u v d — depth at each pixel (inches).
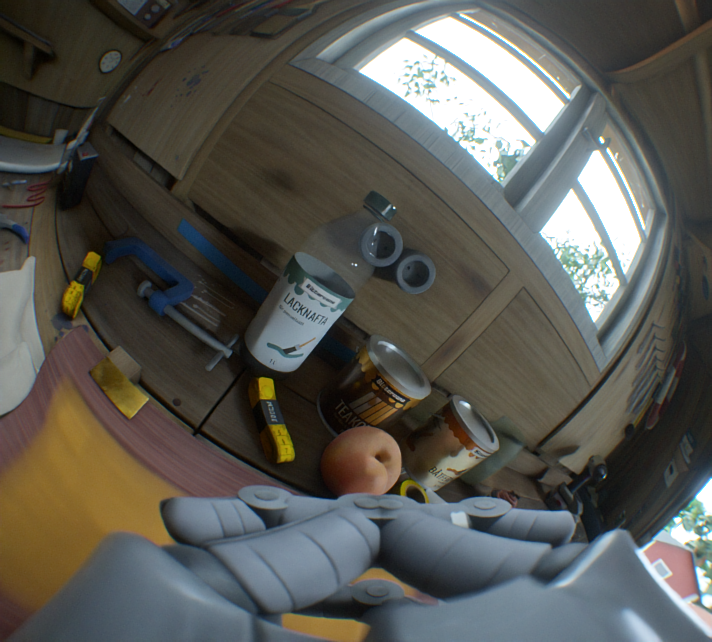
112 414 3.47
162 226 12.46
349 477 7.03
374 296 15.12
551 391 18.13
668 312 14.84
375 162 12.38
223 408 7.95
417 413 17.34
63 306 3.58
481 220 13.42
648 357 17.02
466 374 17.17
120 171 10.44
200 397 7.54
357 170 12.54
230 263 13.45
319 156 12.23
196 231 12.69
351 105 11.11
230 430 7.44
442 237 13.84
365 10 7.51
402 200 13.14
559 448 20.82
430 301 15.22
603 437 21.52
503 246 13.93
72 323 4.19
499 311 15.44
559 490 18.15
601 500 22.88
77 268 5.33
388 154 12.22
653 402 20.50
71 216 5.22
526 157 13.80
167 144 10.66
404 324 15.76
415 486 10.07
